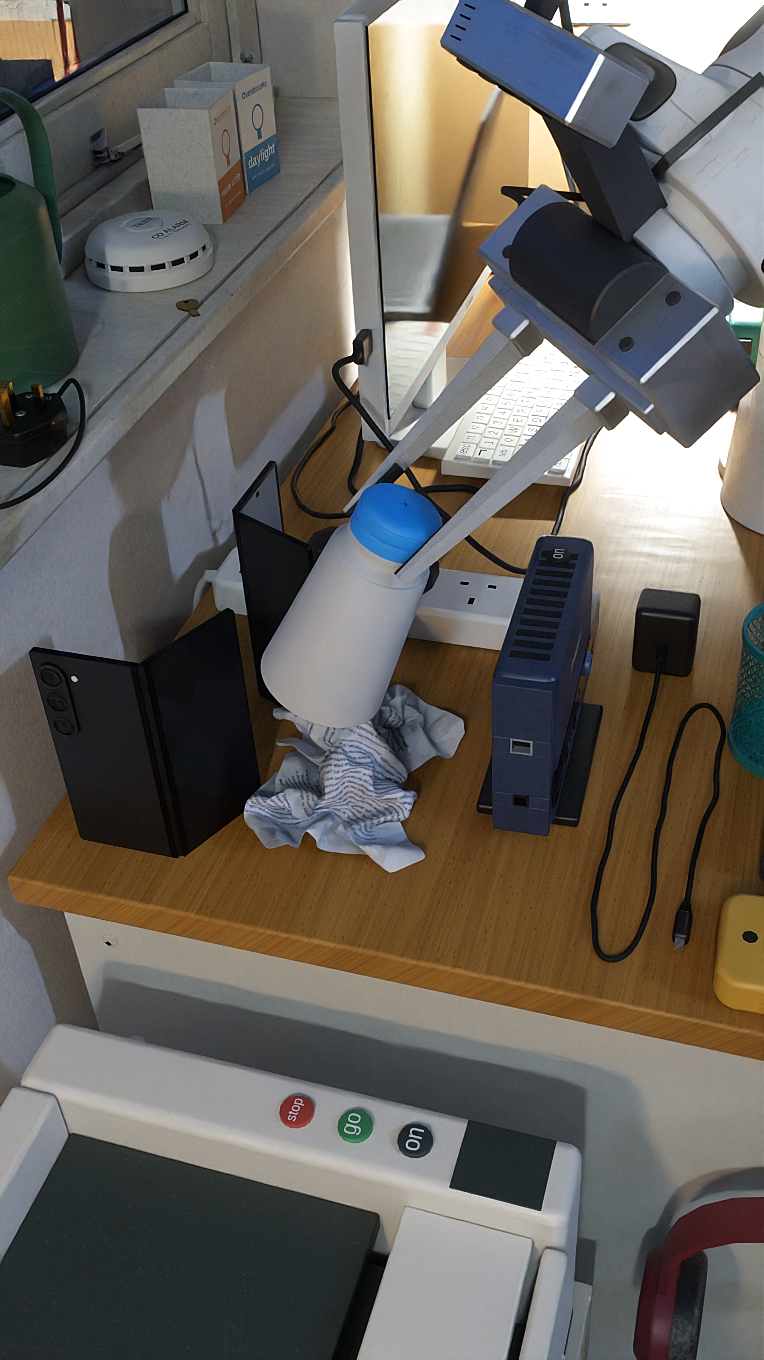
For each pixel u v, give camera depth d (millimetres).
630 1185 890
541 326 567
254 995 887
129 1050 791
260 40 1492
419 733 918
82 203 1175
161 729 793
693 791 878
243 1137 742
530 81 454
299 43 1481
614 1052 807
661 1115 832
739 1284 924
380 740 855
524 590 839
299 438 1323
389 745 862
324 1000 866
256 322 1177
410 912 810
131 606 1021
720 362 515
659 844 842
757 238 513
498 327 583
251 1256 725
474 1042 844
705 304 500
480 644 1010
